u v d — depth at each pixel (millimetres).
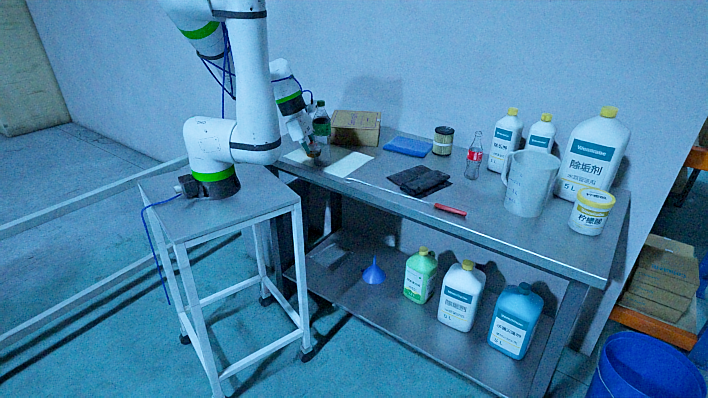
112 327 1944
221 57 1257
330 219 2482
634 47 1289
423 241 2124
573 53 1386
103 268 2292
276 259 1952
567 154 1299
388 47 1769
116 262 2336
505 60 1518
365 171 1510
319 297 2123
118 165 3351
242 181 1445
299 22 1988
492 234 1186
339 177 1467
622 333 1554
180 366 1769
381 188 1393
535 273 1824
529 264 1181
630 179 1449
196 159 1270
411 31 1679
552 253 1117
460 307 1636
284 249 1938
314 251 2129
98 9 2970
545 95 1490
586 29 1339
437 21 1601
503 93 1572
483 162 1590
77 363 1780
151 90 3032
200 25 1129
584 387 1720
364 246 2171
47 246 2452
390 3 1681
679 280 1778
